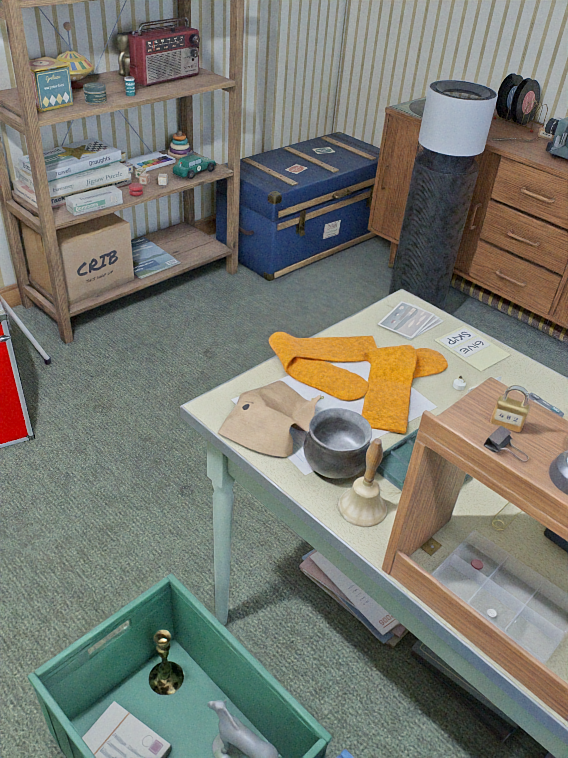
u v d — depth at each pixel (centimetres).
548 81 275.9
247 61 305.7
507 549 109.1
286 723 141.3
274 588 186.7
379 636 175.6
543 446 84.6
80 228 258.0
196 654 164.5
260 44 306.0
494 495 118.0
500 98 275.1
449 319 160.2
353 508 110.9
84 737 149.3
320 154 324.2
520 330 293.6
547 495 74.7
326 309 296.4
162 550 193.9
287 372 138.8
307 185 295.5
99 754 146.8
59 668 140.7
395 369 139.5
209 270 315.6
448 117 230.5
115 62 261.4
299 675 167.9
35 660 166.4
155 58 242.8
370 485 109.3
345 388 136.4
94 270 263.3
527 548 109.5
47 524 198.3
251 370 140.4
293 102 338.5
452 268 272.1
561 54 267.9
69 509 203.1
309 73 336.2
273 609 181.7
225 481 139.1
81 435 227.3
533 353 281.0
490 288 284.2
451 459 83.4
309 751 128.6
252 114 323.6
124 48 246.0
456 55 300.1
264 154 319.6
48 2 196.9
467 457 81.3
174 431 231.7
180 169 269.9
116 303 289.5
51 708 131.7
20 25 194.5
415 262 266.8
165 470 217.7
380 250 341.5
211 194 330.9
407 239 265.0
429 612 99.5
